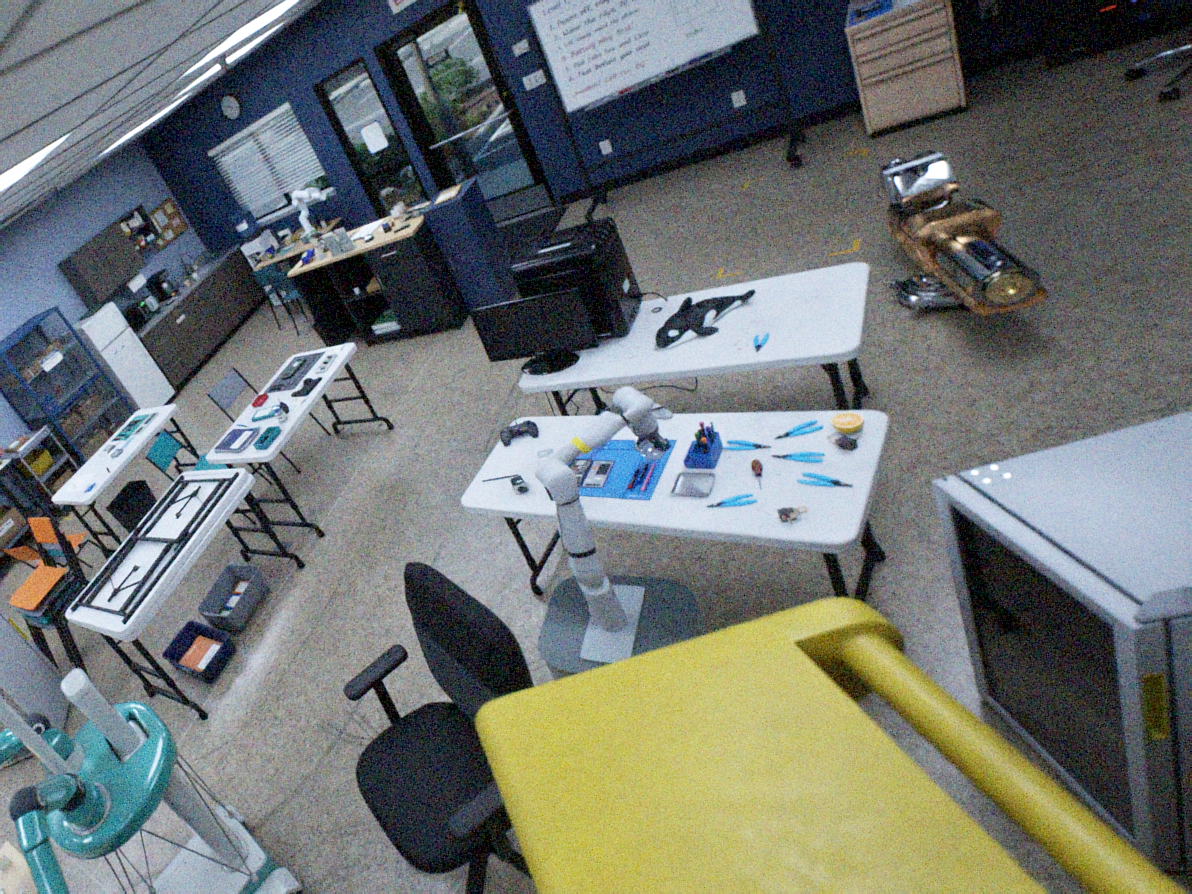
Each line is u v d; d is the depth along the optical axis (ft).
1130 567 4.226
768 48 14.471
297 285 20.308
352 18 20.658
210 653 12.727
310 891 8.250
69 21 3.599
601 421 6.688
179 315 27.050
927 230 9.354
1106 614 4.153
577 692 4.066
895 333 9.983
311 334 23.809
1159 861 4.840
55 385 23.097
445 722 7.201
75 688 7.245
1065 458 4.915
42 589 14.384
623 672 4.013
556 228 19.467
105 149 19.629
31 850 5.430
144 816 6.875
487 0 18.280
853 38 13.301
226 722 11.266
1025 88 12.777
